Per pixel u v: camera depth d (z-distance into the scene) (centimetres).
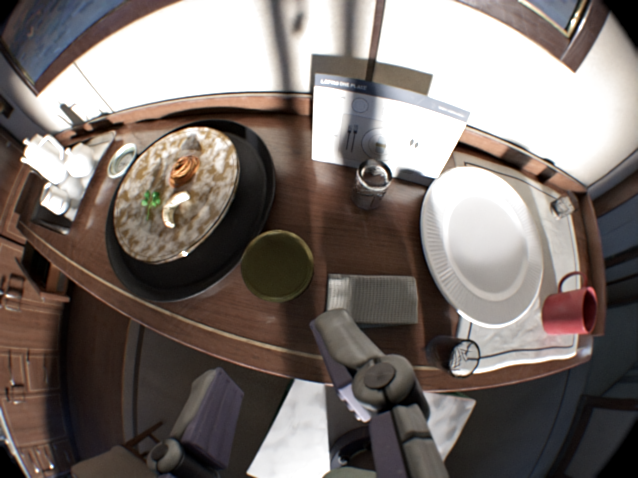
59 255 32.7
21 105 24.1
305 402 37.7
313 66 30.3
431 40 20.6
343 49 26.3
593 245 25.1
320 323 6.3
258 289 23.7
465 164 34.7
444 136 25.2
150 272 30.1
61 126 44.1
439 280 26.3
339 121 28.6
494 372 22.8
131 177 33.8
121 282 27.7
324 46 26.3
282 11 21.0
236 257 30.3
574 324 16.3
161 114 41.7
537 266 25.7
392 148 29.8
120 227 30.2
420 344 25.7
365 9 19.0
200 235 28.7
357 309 26.7
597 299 20.9
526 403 76.0
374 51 26.0
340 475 19.4
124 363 100.1
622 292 52.4
